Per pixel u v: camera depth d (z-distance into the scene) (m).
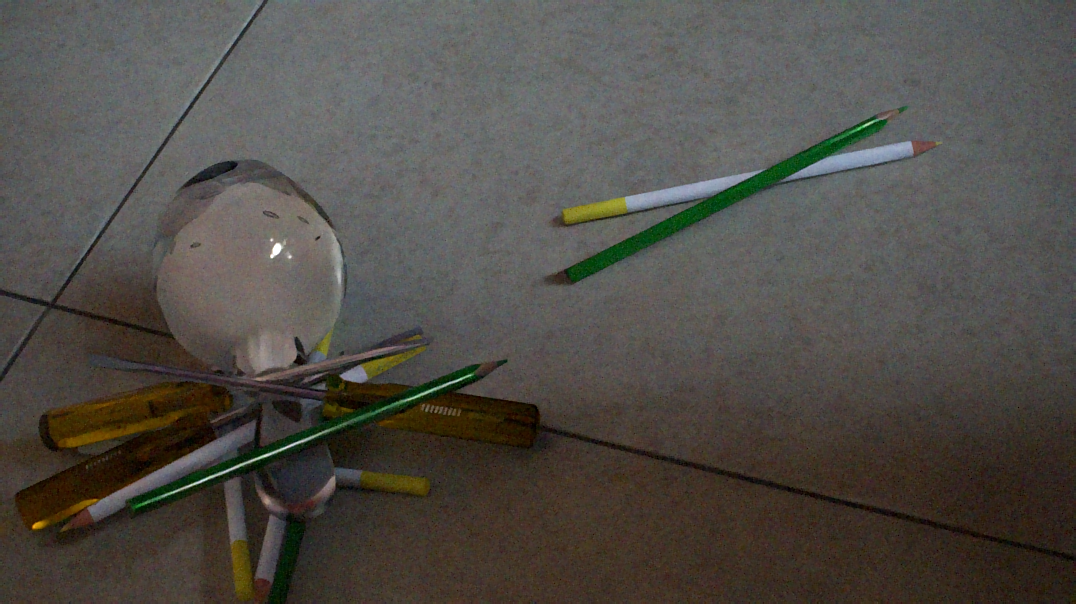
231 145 1.309
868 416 1.136
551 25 1.332
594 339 1.189
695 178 1.246
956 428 1.125
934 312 1.169
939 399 1.136
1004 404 1.129
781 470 1.124
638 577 1.099
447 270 1.231
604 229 1.233
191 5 1.386
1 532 1.166
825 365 1.159
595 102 1.290
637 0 1.335
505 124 1.289
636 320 1.193
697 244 1.218
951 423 1.127
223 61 1.354
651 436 1.147
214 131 1.318
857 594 1.076
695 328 1.184
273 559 1.111
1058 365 1.139
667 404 1.158
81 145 1.327
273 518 1.126
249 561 1.110
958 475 1.108
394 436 1.169
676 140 1.264
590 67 1.307
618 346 1.184
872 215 1.213
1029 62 1.264
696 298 1.196
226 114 1.325
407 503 1.143
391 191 1.271
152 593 1.131
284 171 1.291
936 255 1.191
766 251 1.208
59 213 1.296
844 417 1.138
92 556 1.150
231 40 1.362
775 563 1.093
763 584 1.087
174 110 1.333
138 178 1.306
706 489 1.124
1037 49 1.269
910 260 1.192
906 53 1.280
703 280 1.203
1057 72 1.257
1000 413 1.126
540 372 1.181
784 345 1.170
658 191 1.233
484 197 1.259
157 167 1.307
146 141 1.321
